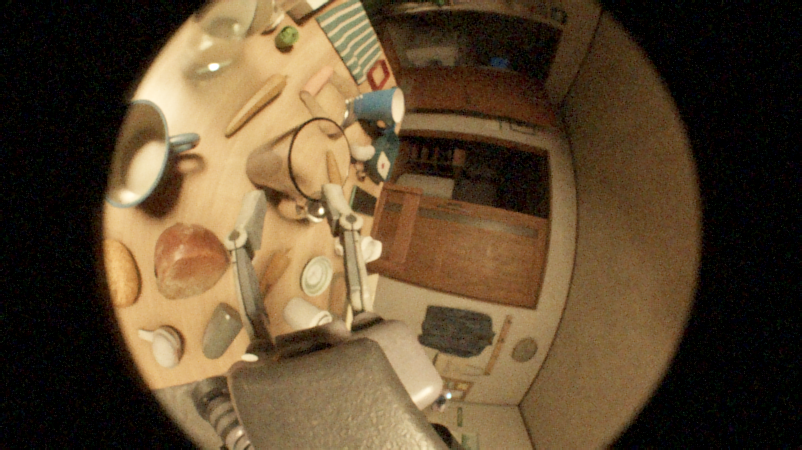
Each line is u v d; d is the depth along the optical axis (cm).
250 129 15.4
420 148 349.0
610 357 34.3
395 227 176.9
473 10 65.8
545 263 127.7
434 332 141.4
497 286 140.9
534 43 136.6
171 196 7.0
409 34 161.8
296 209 23.5
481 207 156.0
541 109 118.4
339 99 30.0
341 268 46.1
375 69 34.2
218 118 10.2
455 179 499.3
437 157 300.4
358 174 44.0
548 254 127.9
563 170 132.5
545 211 142.3
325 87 25.1
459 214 162.2
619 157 55.9
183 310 8.0
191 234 7.6
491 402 112.4
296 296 30.6
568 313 104.5
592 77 54.3
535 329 119.4
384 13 87.3
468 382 125.6
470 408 109.8
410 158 298.7
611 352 35.8
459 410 108.0
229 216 15.9
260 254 21.8
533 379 105.3
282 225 25.6
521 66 141.4
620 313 43.1
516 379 112.0
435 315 144.3
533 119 120.6
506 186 439.7
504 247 144.8
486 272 146.0
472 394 121.6
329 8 13.5
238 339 16.3
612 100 42.7
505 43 170.6
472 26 155.0
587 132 93.8
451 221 163.4
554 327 112.7
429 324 144.4
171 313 6.0
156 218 5.2
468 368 130.5
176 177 7.2
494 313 135.3
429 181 239.1
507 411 95.1
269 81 13.1
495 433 68.1
